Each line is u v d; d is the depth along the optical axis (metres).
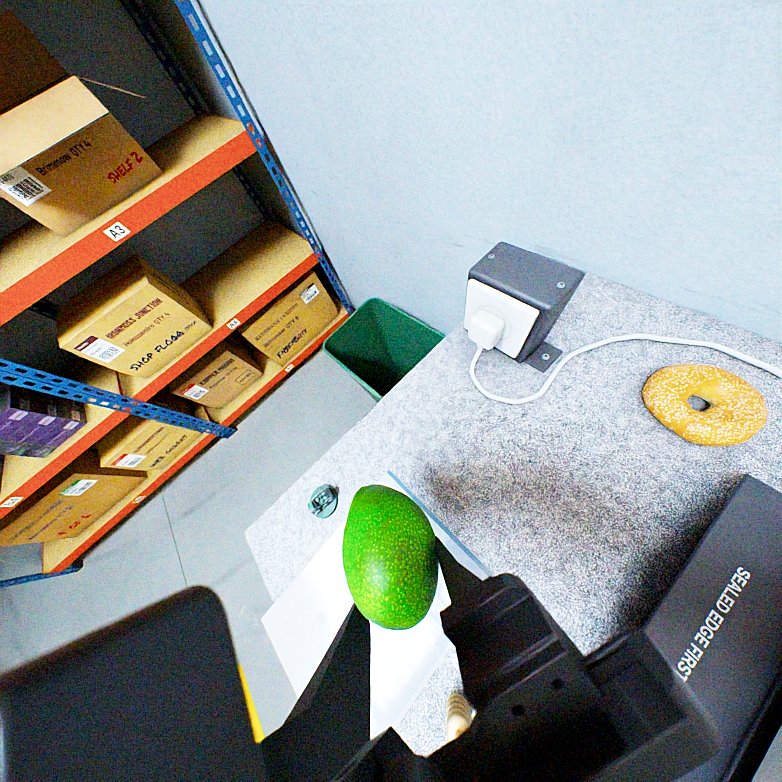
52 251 0.679
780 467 0.220
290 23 0.445
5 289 0.633
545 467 0.262
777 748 0.138
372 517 0.145
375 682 0.220
